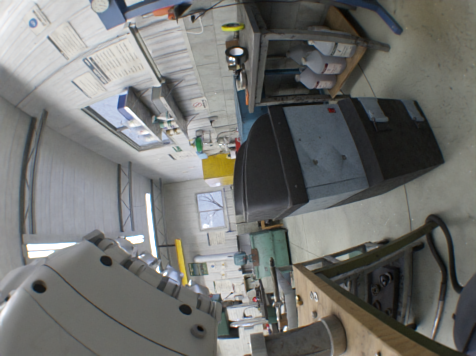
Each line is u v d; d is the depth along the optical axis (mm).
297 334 274
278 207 680
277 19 1077
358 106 647
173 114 1714
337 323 260
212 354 50
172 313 60
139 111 1696
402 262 733
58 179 1689
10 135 879
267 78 1777
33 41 517
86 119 1718
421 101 642
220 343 4451
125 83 1431
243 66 1153
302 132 722
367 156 629
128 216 3068
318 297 391
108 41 921
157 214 4825
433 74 499
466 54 247
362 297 665
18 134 1004
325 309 343
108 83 1348
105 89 1403
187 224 5336
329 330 251
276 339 280
